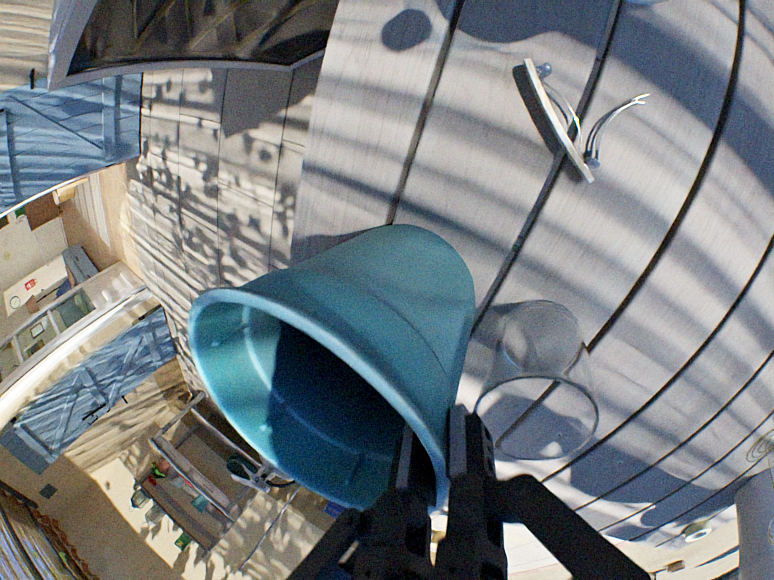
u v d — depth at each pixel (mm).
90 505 1765
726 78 68
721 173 105
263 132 1098
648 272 169
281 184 1188
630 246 166
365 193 240
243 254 1509
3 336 2446
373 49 177
